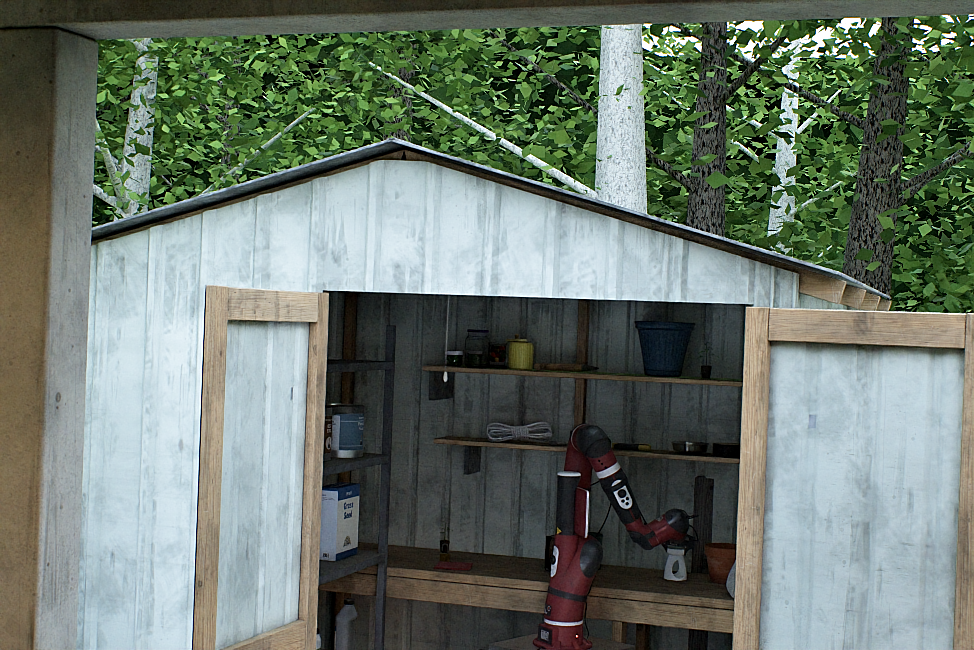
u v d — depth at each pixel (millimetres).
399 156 4007
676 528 5176
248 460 3675
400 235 3992
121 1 1675
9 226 1721
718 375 5818
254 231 4132
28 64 1714
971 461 3316
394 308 6261
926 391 3399
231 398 3585
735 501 5801
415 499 6237
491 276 3894
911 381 3417
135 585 4247
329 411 5296
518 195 3886
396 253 3996
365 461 5387
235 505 3630
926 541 3401
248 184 4059
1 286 1724
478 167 3898
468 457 5936
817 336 3504
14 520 1715
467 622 6146
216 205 4185
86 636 4283
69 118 1731
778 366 3582
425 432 6212
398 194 3995
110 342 4280
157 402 4229
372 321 6293
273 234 4115
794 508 3556
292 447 3904
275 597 3835
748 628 3580
